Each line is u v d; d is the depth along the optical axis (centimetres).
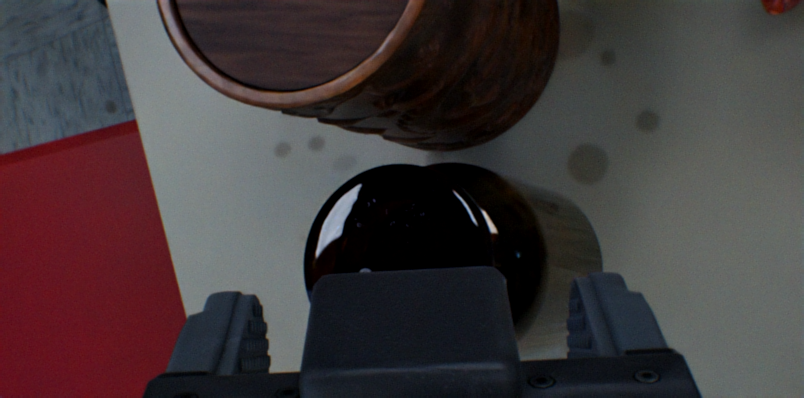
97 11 147.7
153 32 57.6
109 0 58.6
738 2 48.0
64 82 148.8
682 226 48.3
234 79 39.5
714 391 47.5
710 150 48.1
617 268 49.1
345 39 38.1
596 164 49.7
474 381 17.9
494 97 46.5
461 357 18.0
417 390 17.9
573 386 21.4
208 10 39.9
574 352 28.2
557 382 21.6
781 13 46.1
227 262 55.5
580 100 50.1
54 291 93.6
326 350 18.4
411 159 52.6
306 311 53.9
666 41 48.9
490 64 44.4
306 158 54.4
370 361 18.0
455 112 45.5
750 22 47.8
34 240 94.6
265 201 55.0
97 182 92.8
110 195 92.3
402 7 37.5
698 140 48.3
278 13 39.0
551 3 49.8
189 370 24.1
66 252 93.4
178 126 56.8
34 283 94.3
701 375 47.7
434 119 44.8
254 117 55.4
